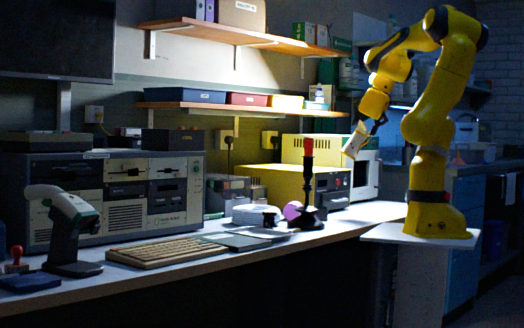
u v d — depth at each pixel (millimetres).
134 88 2331
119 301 2318
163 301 2489
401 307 1865
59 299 1213
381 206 2698
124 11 2277
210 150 2657
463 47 1749
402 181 3317
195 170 1947
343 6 3433
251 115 2481
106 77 2116
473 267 3422
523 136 4905
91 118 2147
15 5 1842
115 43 2254
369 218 2328
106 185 1696
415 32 2017
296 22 2838
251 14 2455
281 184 2490
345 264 2504
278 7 2976
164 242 1655
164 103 2217
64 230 1346
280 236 1814
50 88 2058
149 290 2429
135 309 2379
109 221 1709
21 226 1528
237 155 2791
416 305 1829
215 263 1556
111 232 1716
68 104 2078
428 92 1822
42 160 1542
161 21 2225
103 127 2231
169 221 1880
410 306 1839
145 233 1808
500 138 5048
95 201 1671
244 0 2418
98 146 2016
